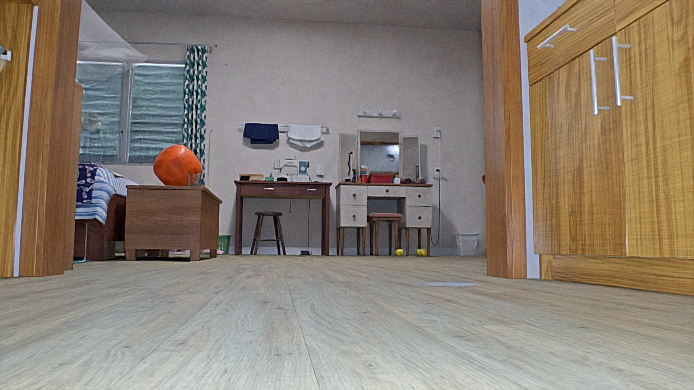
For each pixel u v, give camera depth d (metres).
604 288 1.317
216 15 6.014
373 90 6.165
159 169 3.508
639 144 1.208
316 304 0.950
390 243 5.857
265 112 5.984
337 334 0.631
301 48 6.108
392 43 6.250
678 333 0.624
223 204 5.829
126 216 3.205
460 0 5.593
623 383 0.399
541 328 0.678
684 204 1.064
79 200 2.932
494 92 1.862
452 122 6.246
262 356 0.501
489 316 0.797
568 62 1.529
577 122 1.472
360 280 1.616
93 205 2.939
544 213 1.650
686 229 1.057
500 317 0.785
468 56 6.353
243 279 1.609
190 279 1.575
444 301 1.014
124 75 5.836
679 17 1.080
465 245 6.121
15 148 1.539
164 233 3.224
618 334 0.625
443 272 2.133
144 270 2.054
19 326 0.641
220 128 5.905
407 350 0.536
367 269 2.366
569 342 0.576
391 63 6.224
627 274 1.331
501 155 1.795
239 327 0.675
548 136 1.633
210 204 3.734
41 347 0.517
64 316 0.740
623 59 1.269
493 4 1.876
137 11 5.890
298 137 5.891
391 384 0.403
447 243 6.097
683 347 0.536
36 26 1.620
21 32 1.573
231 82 5.970
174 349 0.526
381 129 6.131
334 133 6.058
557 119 1.581
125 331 0.627
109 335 0.597
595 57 1.331
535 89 1.721
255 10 5.885
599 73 1.369
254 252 5.415
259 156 5.928
